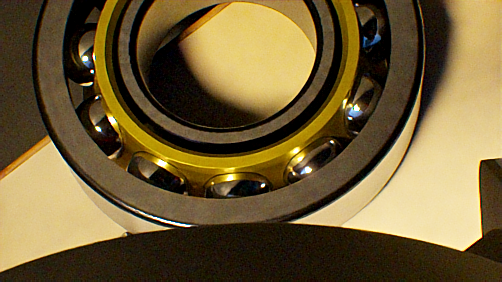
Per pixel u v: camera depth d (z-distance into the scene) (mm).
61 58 376
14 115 455
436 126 392
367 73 375
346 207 369
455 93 394
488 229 194
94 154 365
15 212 403
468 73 395
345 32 374
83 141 367
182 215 357
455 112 393
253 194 364
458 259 70
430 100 395
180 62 409
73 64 383
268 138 365
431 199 386
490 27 398
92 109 375
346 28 374
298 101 366
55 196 402
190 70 408
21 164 407
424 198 387
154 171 366
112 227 397
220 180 365
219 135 364
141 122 384
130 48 375
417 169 389
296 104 366
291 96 401
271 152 362
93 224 398
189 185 372
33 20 413
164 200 359
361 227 387
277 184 372
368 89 370
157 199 359
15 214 402
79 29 385
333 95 367
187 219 357
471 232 382
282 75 403
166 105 405
